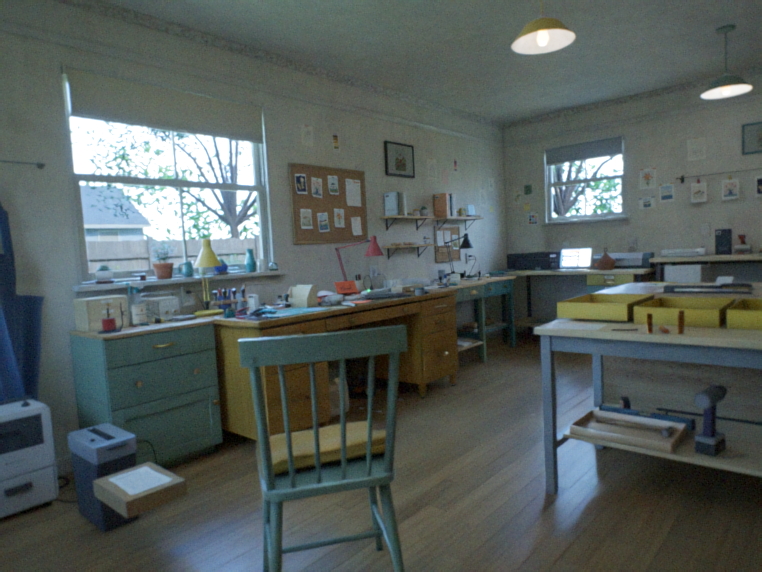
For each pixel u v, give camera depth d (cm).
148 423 260.3
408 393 391.5
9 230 251.2
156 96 307.3
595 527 195.5
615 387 269.8
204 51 331.4
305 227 392.9
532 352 514.3
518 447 276.3
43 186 265.2
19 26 255.3
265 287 368.1
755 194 460.8
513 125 611.0
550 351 217.6
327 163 411.4
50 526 218.5
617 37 370.2
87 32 280.0
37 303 260.9
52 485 235.5
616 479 233.6
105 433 221.3
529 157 603.7
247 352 129.5
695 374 245.1
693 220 501.0
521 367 454.5
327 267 412.4
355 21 322.0
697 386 245.0
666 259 456.3
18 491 224.4
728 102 473.3
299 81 389.5
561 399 356.2
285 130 380.1
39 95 263.5
